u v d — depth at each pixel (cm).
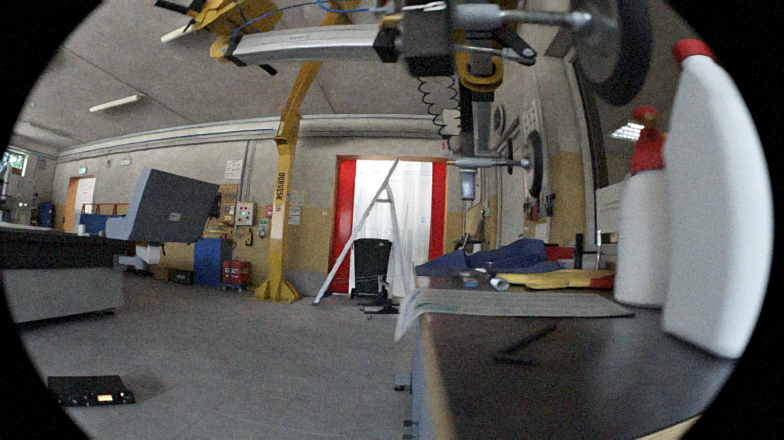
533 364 17.7
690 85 16.3
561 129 158.8
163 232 181.0
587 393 12.3
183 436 88.7
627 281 34.9
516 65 216.9
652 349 16.9
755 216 10.6
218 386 146.6
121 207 538.4
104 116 428.4
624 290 35.3
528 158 89.2
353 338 277.5
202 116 497.0
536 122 190.0
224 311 333.6
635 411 9.2
